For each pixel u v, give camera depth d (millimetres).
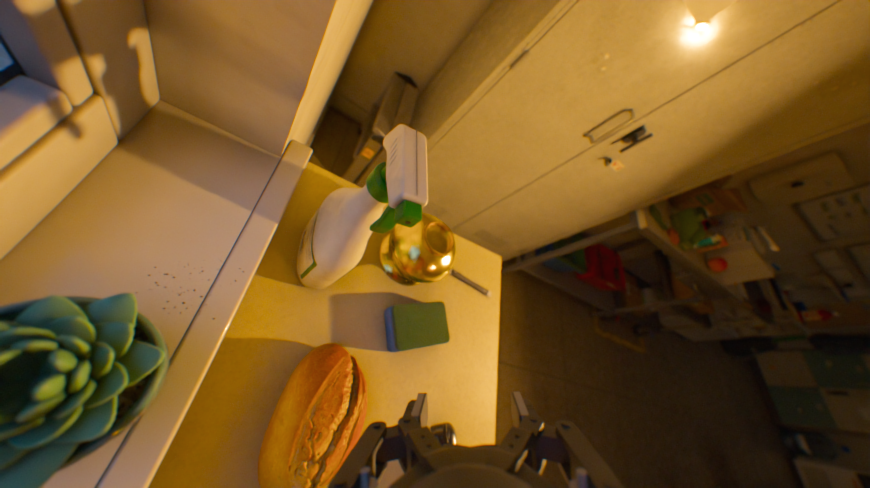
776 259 2387
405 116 1310
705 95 870
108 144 239
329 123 1616
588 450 164
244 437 328
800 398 3900
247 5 201
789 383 4008
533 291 2130
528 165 1185
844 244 2135
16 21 155
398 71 1452
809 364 3944
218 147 293
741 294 1951
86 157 223
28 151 183
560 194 1306
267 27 211
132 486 198
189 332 236
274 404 351
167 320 232
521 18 868
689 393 2985
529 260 1787
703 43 762
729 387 3636
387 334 450
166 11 213
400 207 222
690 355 3318
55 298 154
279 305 388
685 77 835
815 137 943
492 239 1704
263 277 388
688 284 1751
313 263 353
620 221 2224
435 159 1222
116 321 163
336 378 332
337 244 321
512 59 849
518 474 150
